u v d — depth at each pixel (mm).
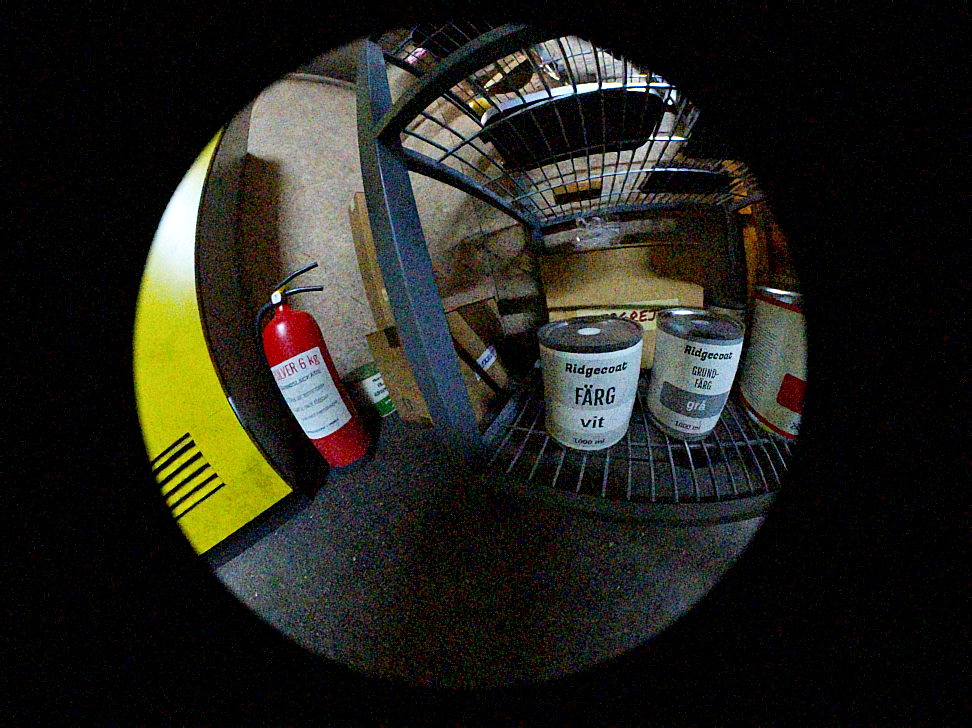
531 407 467
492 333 553
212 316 121
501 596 98
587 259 236
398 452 413
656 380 141
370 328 809
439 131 399
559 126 90
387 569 140
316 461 396
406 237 109
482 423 460
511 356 699
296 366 270
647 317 211
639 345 112
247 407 191
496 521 212
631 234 302
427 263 125
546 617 57
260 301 393
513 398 298
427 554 170
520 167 165
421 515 241
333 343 665
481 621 67
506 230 503
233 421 132
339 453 333
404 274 111
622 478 198
